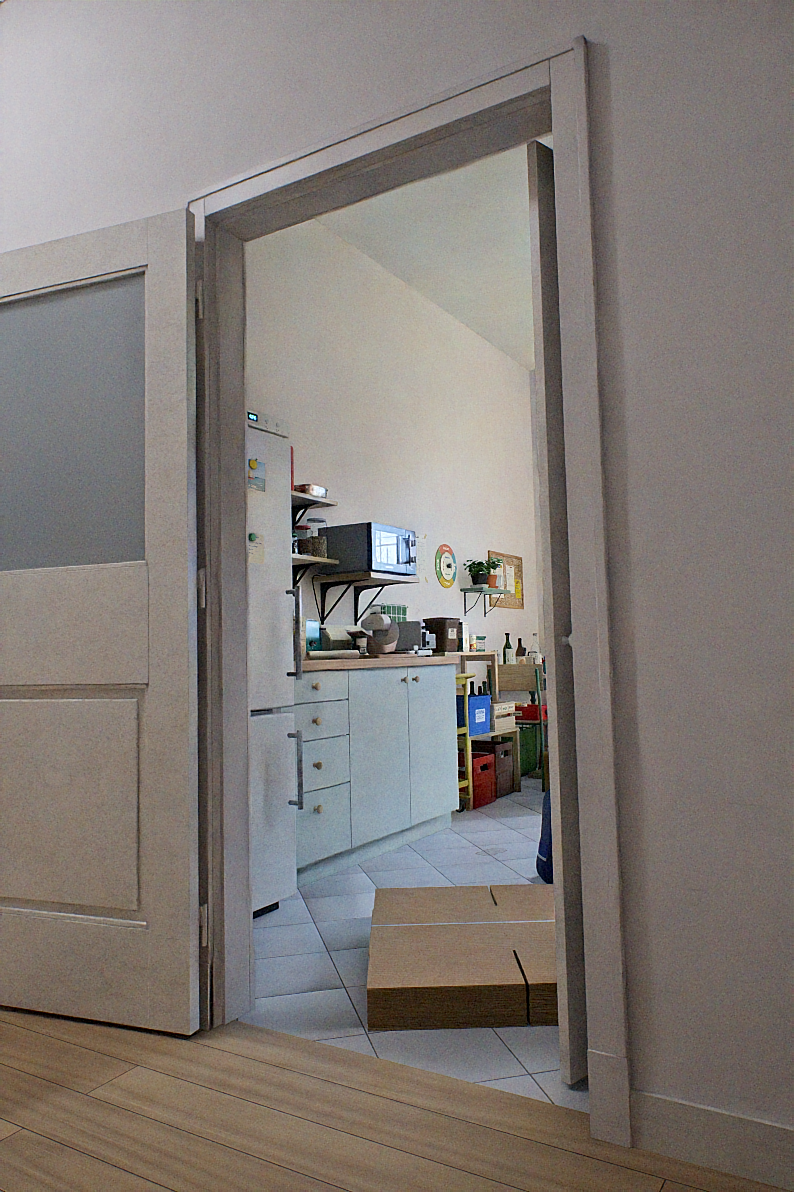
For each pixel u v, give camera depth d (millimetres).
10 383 2402
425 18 1949
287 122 2146
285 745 3054
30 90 2708
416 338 5553
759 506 1525
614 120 1703
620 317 1675
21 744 2293
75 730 2231
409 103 1959
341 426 4744
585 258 1697
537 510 7130
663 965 1569
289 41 2157
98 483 2269
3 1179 1516
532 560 7049
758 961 1487
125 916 2149
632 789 1615
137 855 2142
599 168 1714
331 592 4568
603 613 1640
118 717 2185
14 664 2311
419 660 4138
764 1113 1470
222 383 2263
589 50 1738
